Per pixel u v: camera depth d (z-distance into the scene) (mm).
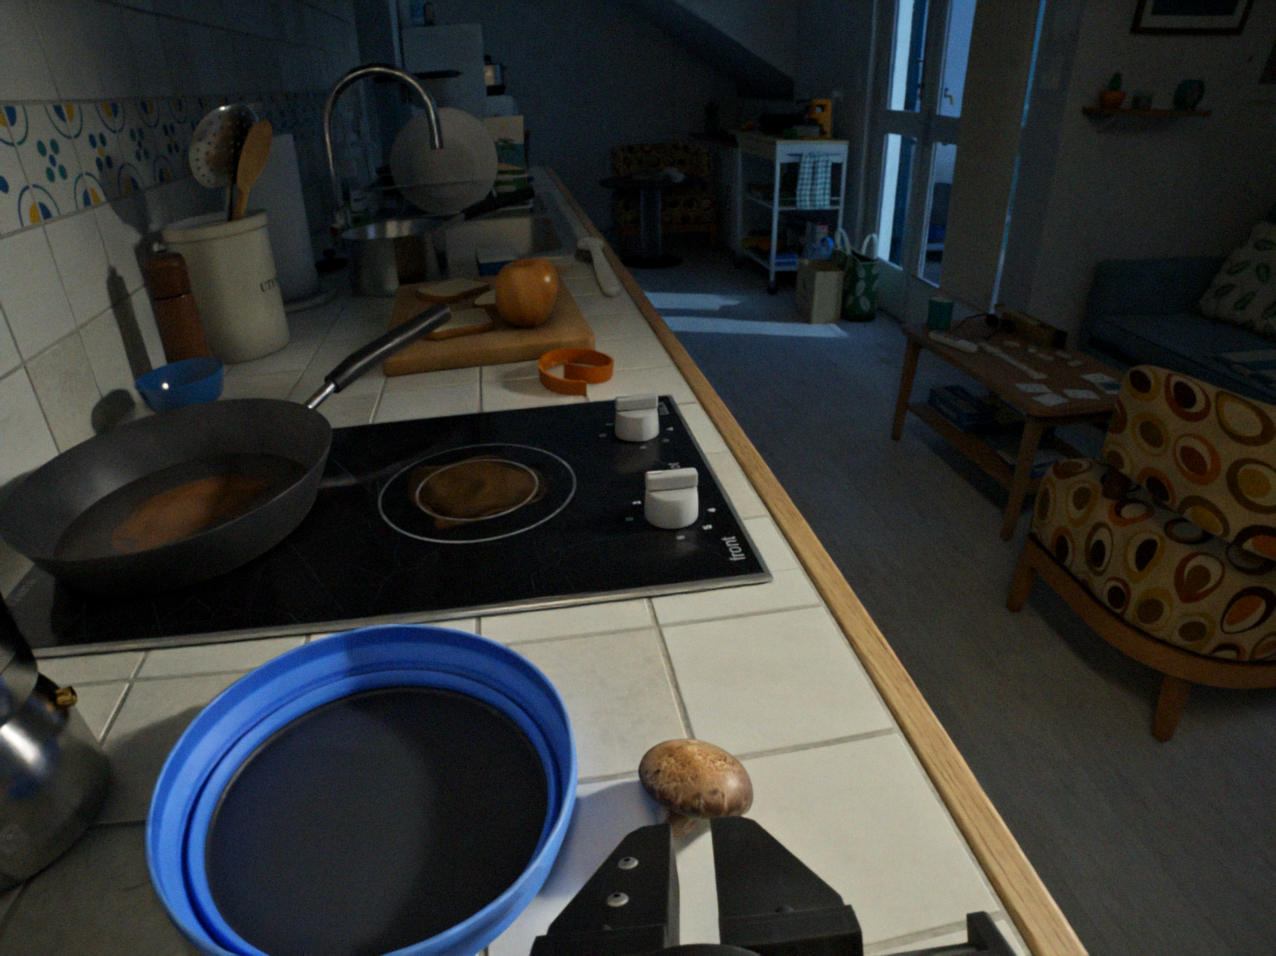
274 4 1349
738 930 173
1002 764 1390
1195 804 1265
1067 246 2596
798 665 388
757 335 3655
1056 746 1415
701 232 5969
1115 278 2499
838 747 339
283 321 879
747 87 5690
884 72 3564
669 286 4501
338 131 1904
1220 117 2415
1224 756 1353
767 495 538
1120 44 2245
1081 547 1490
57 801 286
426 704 368
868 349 3454
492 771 330
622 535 491
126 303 753
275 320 860
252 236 801
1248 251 2366
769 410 2874
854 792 316
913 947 253
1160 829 1228
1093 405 1841
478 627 426
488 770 330
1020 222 2671
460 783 323
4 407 543
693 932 265
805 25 4276
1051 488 1578
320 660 369
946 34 3020
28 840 275
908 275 3653
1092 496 1467
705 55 5372
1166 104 2367
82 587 437
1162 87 2335
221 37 1063
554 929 196
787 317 3904
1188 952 1040
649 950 170
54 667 397
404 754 337
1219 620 1246
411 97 2195
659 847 235
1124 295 2532
